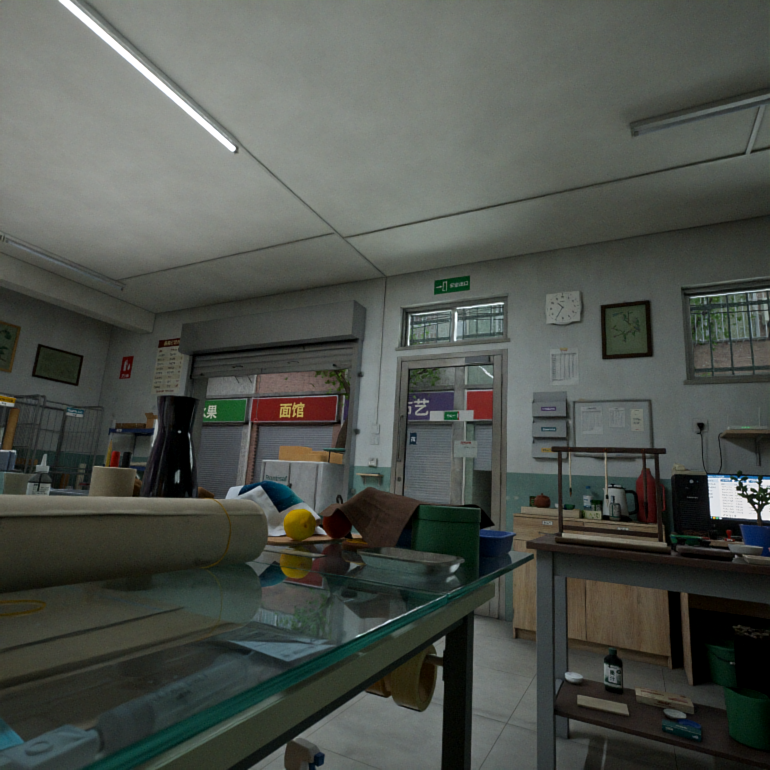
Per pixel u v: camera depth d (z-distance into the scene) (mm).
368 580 535
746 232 3457
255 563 595
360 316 4726
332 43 2305
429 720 1993
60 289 5304
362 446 4536
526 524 3312
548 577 1726
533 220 3669
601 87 2454
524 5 2069
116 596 396
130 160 3268
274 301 5429
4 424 5404
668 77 2372
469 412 4134
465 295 4366
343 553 733
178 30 2290
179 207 3804
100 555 415
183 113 2813
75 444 6235
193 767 293
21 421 5695
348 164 3166
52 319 6043
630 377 3611
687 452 3351
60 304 5451
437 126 2787
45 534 381
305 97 2639
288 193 3527
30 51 2459
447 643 866
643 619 2902
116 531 430
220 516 537
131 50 2375
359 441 4562
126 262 4867
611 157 2946
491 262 4316
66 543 392
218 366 5544
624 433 3546
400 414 4374
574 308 3866
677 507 2920
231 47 2362
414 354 4482
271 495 930
